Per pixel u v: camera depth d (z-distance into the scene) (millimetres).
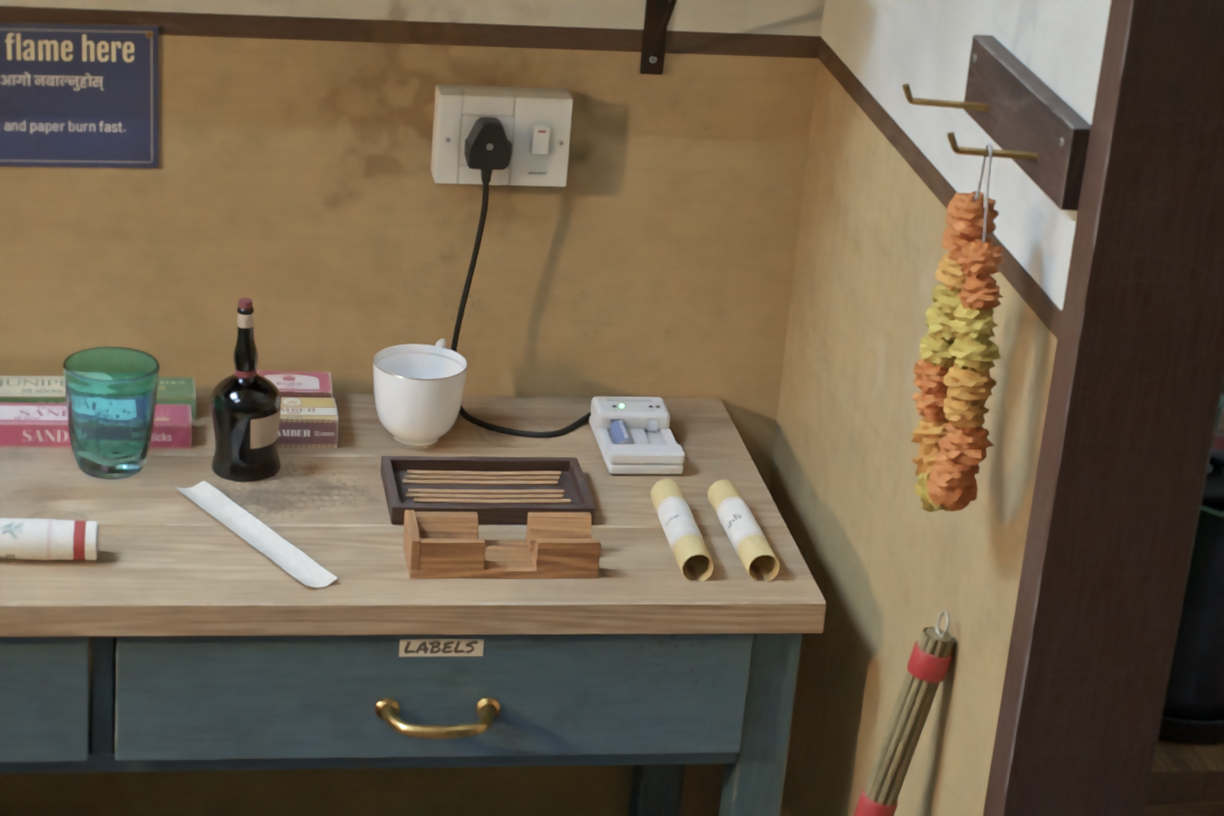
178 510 2347
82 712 2223
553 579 2282
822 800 2524
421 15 2484
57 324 2546
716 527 2409
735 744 2339
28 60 2438
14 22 2425
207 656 2221
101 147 2482
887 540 2321
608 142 2564
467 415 2572
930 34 2213
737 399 2695
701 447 2569
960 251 1913
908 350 2265
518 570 2275
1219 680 2328
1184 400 1885
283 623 2208
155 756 2250
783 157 2599
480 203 2567
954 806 2131
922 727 2151
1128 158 1803
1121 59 1776
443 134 2496
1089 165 1833
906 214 2275
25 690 2206
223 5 2450
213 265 2548
